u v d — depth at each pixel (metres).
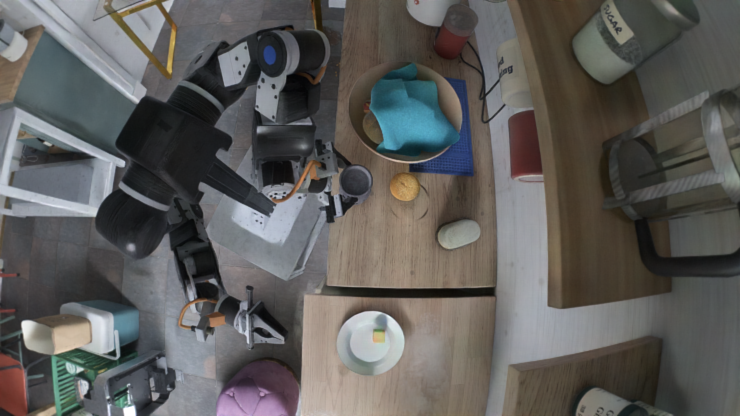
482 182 0.734
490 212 0.720
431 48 0.808
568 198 0.242
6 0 0.628
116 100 1.471
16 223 1.492
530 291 0.544
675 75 0.223
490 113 0.767
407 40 0.809
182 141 0.387
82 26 1.058
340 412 0.615
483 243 0.705
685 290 0.212
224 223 1.111
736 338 0.142
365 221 0.704
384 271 0.684
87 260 1.488
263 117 0.388
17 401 0.880
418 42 0.810
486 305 0.676
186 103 0.411
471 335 0.661
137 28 1.509
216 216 1.115
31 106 0.870
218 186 0.614
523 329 0.547
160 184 0.403
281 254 1.099
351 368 0.625
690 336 0.193
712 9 0.157
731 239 0.163
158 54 1.777
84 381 1.149
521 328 0.555
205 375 1.409
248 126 1.688
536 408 0.213
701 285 0.192
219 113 0.464
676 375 0.197
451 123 0.698
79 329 1.022
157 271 1.506
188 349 1.433
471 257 0.697
